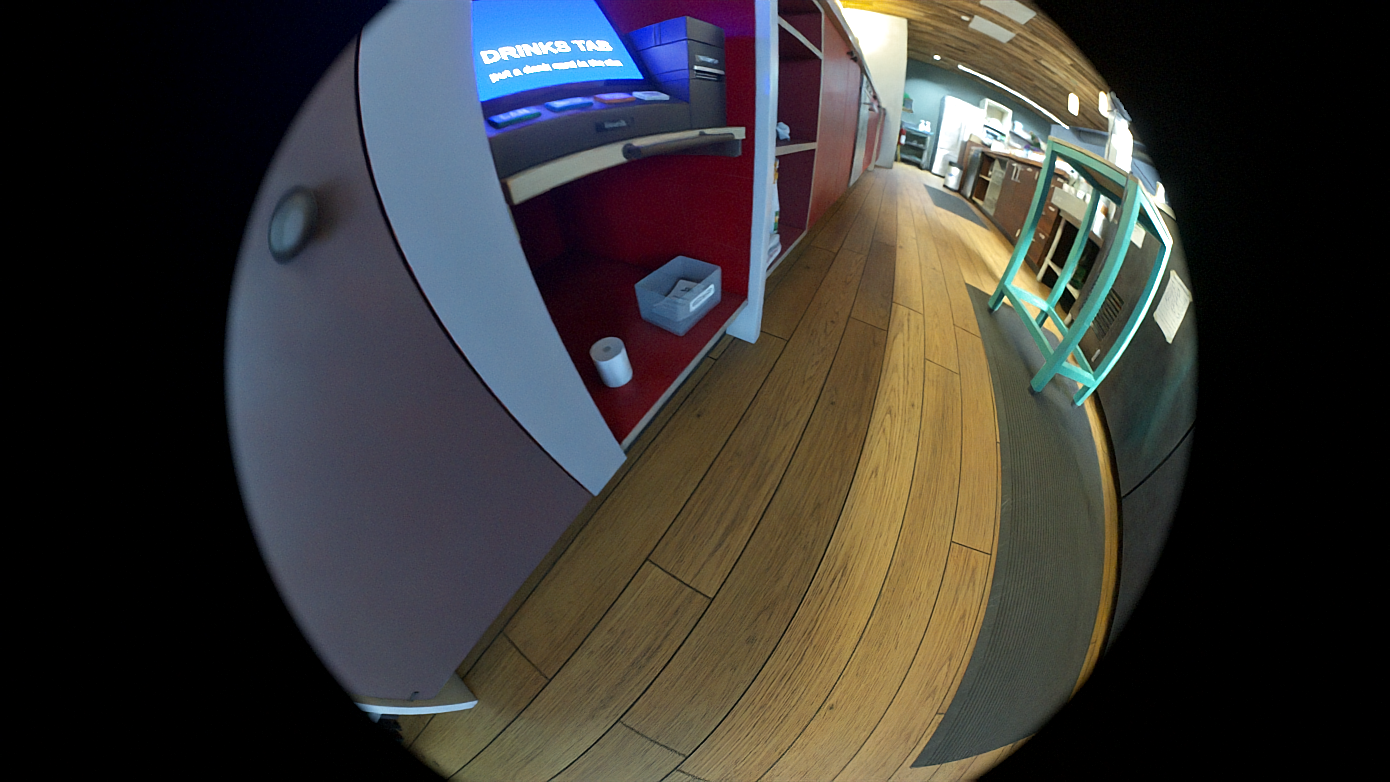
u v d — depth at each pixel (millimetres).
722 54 242
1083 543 190
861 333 676
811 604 311
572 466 277
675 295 548
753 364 616
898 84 2113
